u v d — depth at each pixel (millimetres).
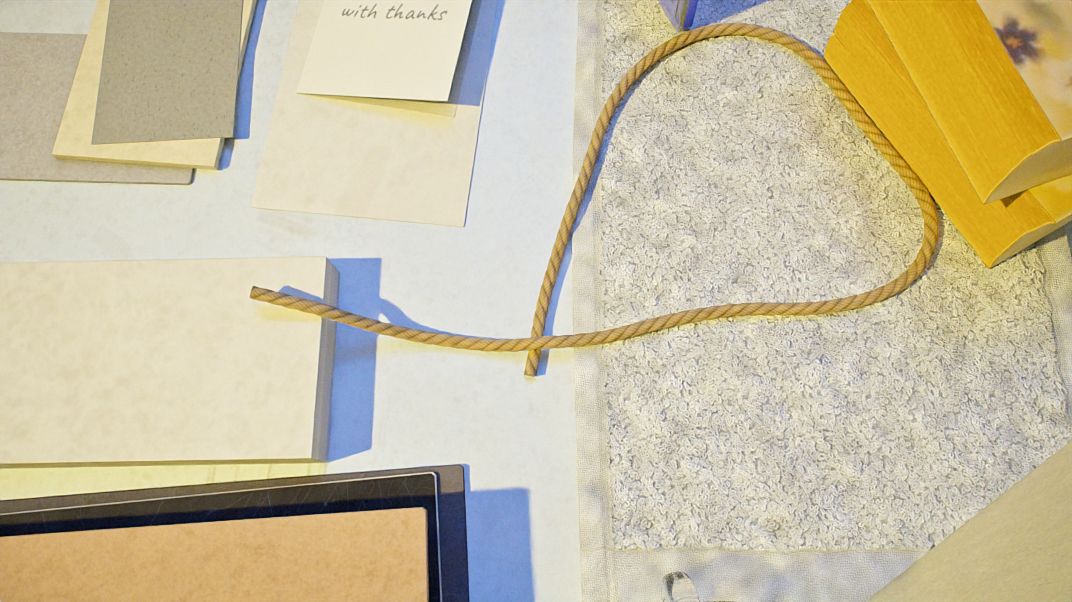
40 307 296
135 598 250
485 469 292
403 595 247
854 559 275
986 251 299
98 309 295
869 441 286
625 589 274
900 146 313
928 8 261
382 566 250
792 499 281
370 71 335
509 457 293
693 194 317
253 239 322
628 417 292
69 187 332
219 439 279
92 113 336
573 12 349
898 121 307
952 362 294
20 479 297
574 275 309
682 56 336
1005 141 247
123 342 291
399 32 338
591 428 291
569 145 330
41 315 295
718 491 283
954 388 291
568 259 315
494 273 314
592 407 293
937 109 272
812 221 312
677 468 286
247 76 345
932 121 291
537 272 314
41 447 281
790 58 333
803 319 300
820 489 282
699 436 289
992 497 279
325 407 294
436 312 311
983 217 292
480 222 321
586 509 283
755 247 309
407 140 332
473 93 338
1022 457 283
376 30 341
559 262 310
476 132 332
